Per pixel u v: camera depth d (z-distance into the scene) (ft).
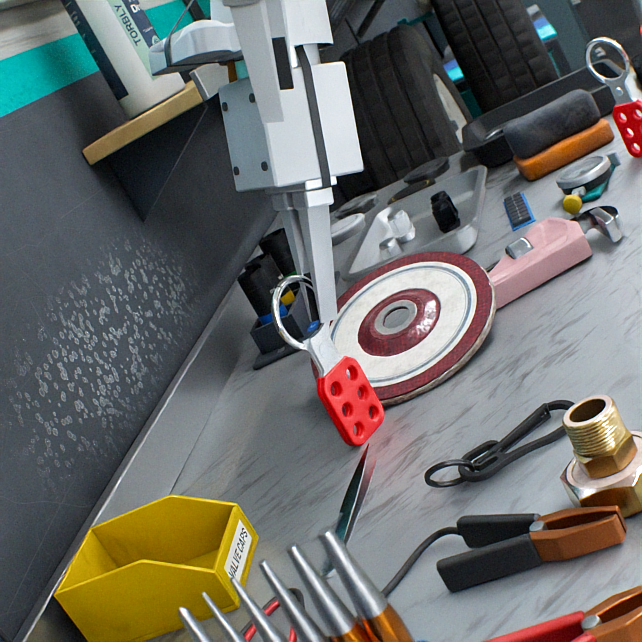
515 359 2.199
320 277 2.148
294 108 2.024
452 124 5.468
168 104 2.839
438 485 1.831
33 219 2.551
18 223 2.478
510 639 1.281
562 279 2.465
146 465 2.477
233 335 3.289
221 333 3.209
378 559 1.754
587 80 4.061
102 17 2.864
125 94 2.951
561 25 13.355
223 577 1.838
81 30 2.910
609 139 3.299
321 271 2.146
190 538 2.075
